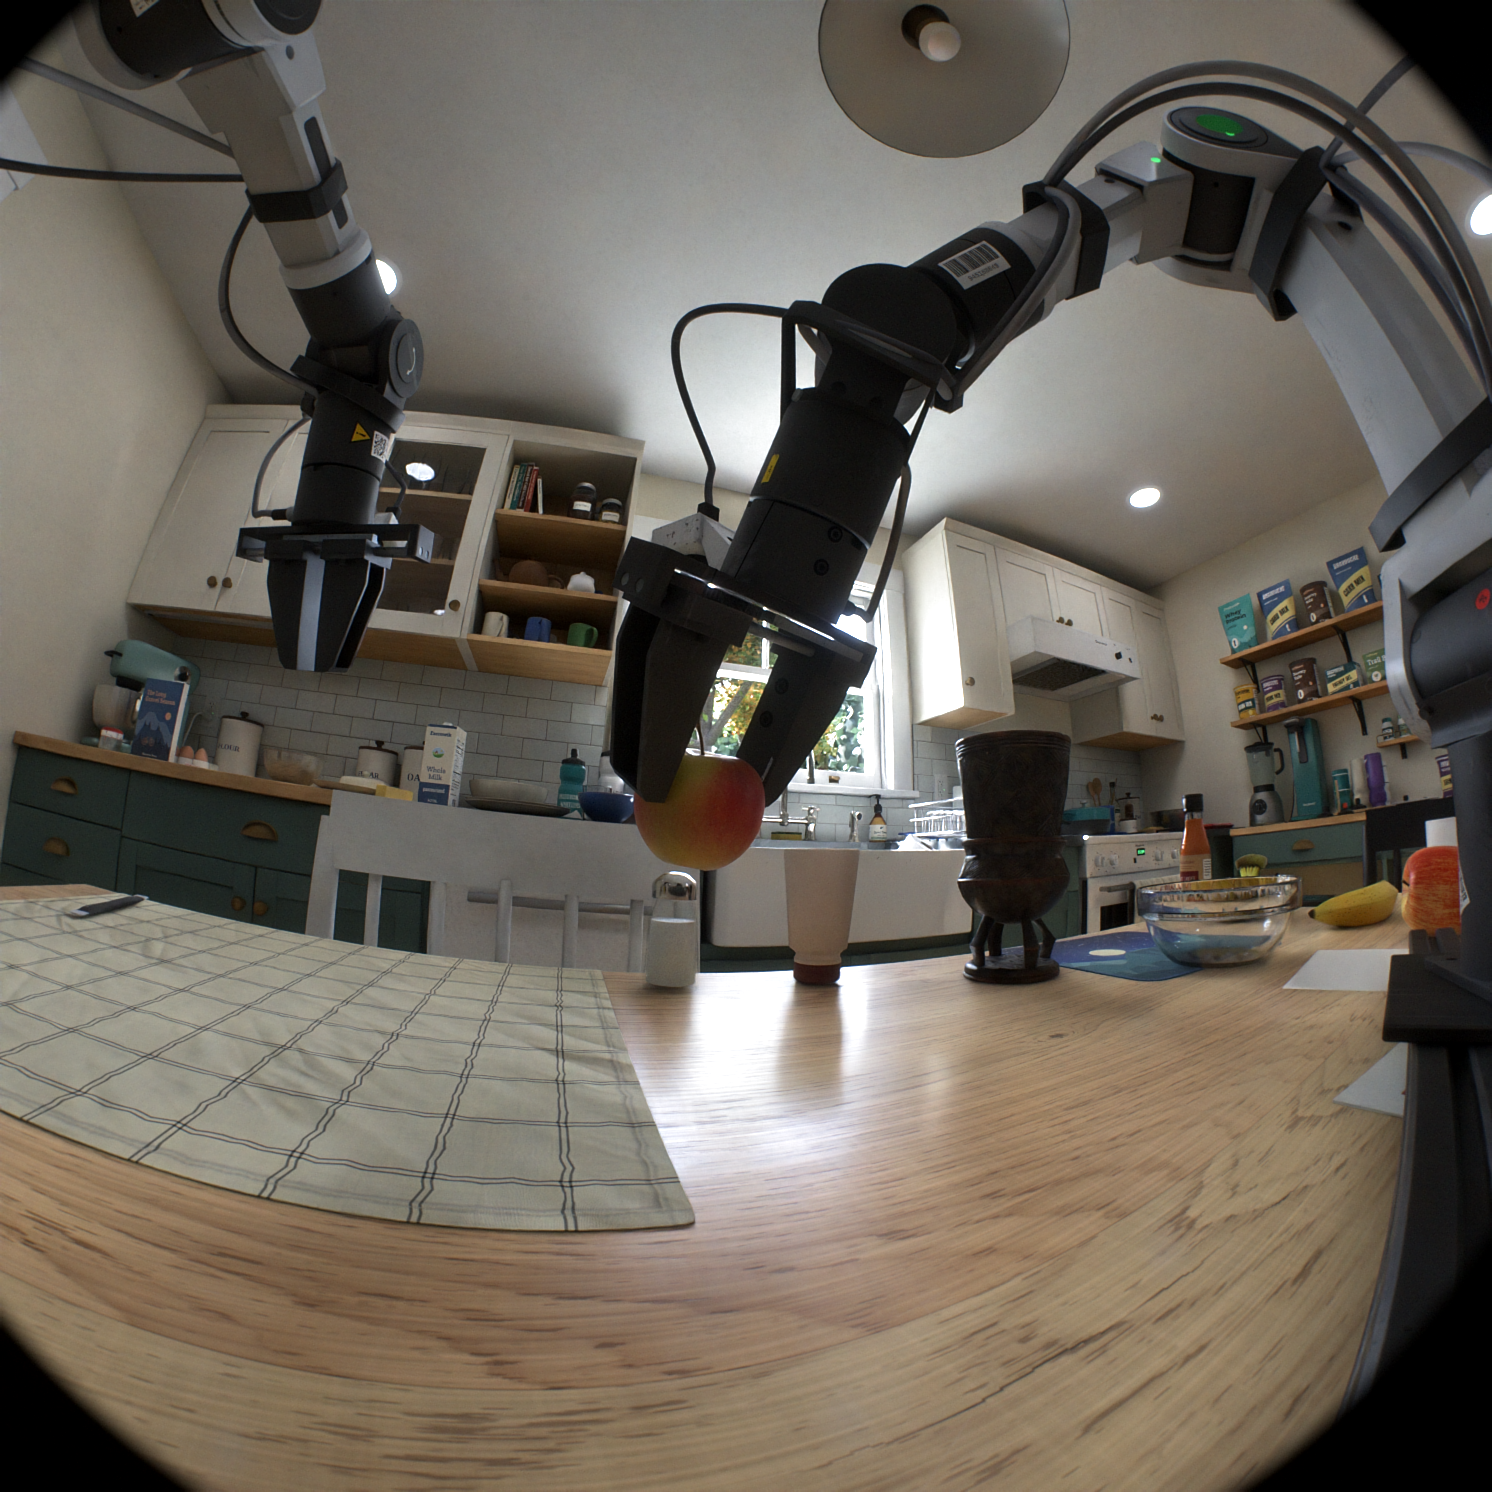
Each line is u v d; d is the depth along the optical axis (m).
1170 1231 0.078
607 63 0.720
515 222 1.102
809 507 0.216
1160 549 2.321
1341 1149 0.078
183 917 0.307
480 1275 0.079
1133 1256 0.074
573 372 1.665
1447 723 0.110
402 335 0.301
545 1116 0.164
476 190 0.994
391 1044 0.201
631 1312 0.076
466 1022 0.252
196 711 1.501
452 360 1.566
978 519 2.351
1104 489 1.983
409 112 0.759
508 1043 0.233
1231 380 1.265
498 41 0.643
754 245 1.195
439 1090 0.168
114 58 0.066
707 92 0.793
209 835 0.979
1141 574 2.583
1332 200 0.122
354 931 1.049
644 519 2.141
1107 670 2.115
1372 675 1.374
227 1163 0.087
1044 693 2.550
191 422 1.353
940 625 2.164
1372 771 1.318
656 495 2.209
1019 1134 0.147
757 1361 0.063
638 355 1.600
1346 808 1.363
